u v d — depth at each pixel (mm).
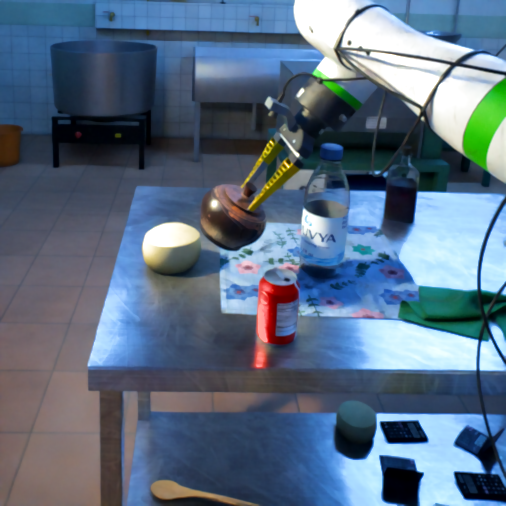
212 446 1593
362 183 3024
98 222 3462
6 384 2089
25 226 3377
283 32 5008
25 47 5079
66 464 1758
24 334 2378
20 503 1625
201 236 1296
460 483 1490
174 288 1078
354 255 1226
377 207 1493
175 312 1002
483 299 1052
